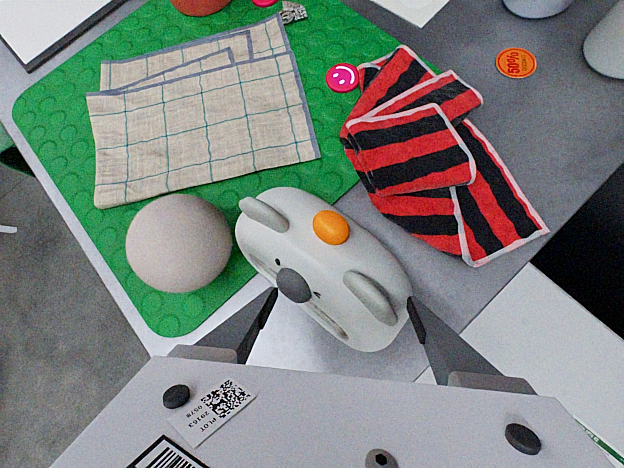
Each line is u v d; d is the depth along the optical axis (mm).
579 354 520
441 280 227
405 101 244
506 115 260
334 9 312
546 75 267
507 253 228
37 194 1254
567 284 694
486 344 540
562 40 276
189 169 266
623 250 518
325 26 307
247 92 288
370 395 74
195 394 74
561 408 71
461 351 109
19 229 1214
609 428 486
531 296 554
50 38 345
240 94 288
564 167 242
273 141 270
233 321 127
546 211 233
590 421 491
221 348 105
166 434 64
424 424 67
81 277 1124
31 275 1149
